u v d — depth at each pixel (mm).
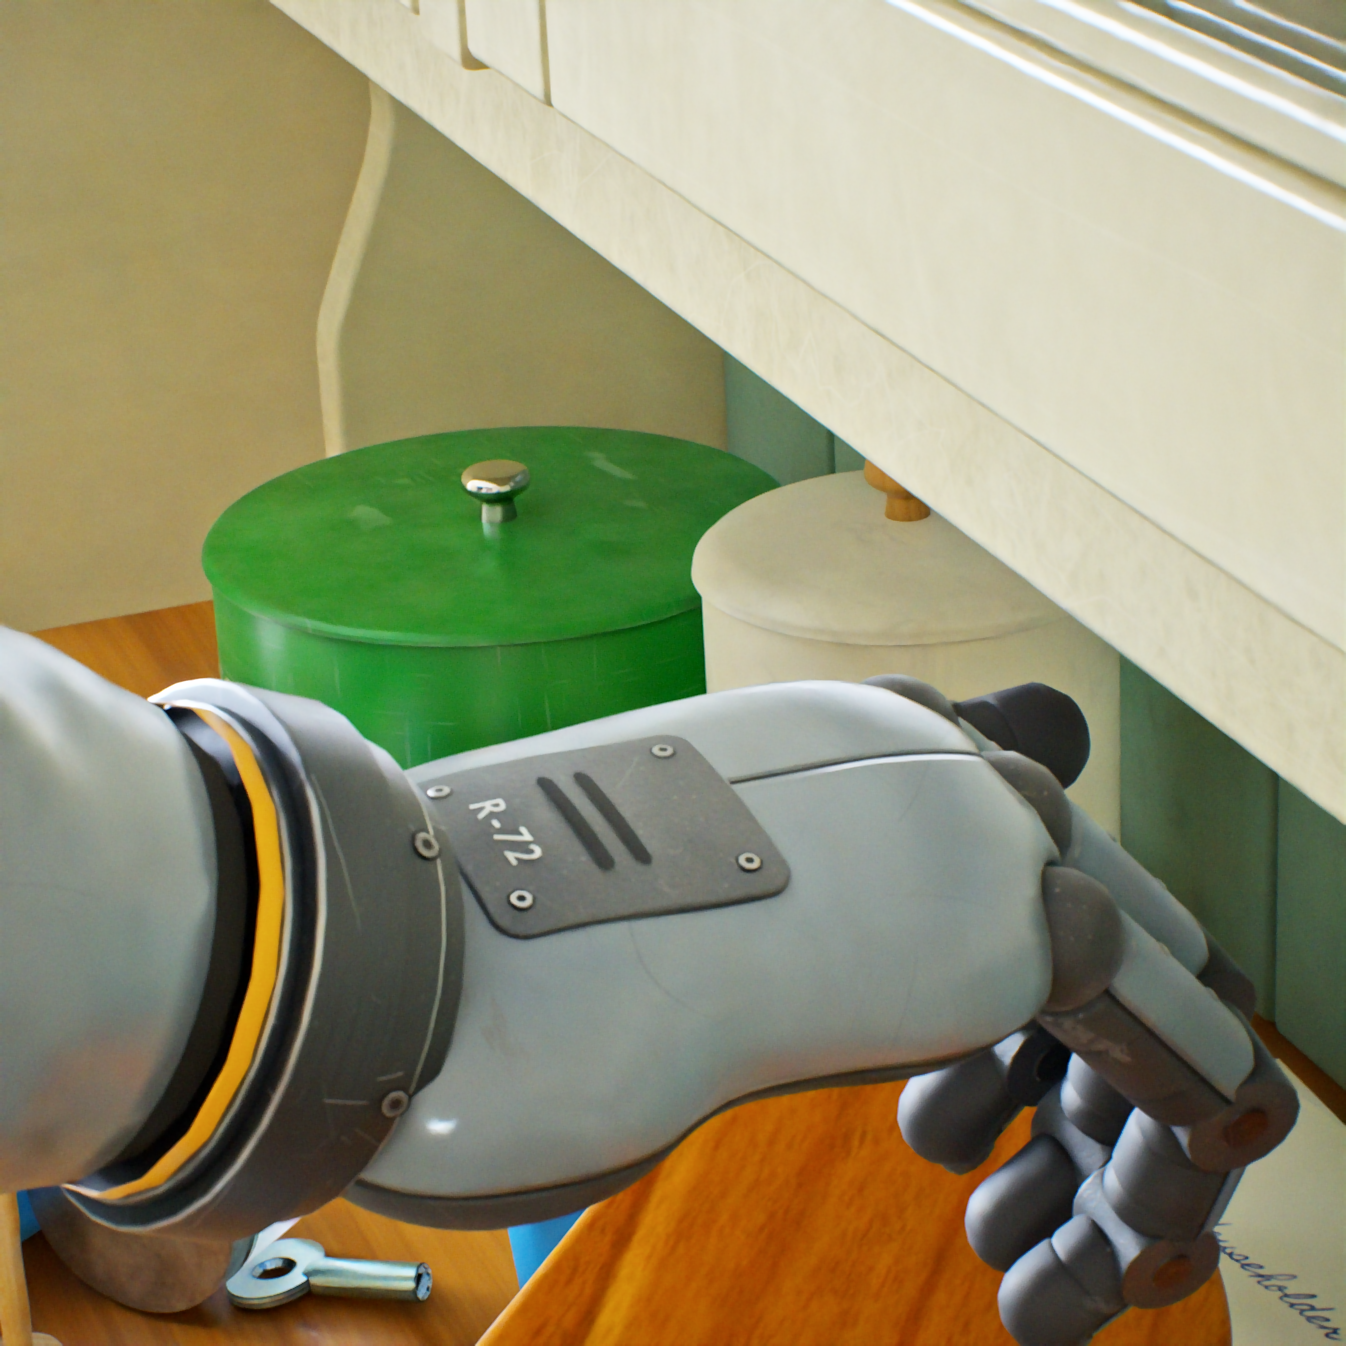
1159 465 479
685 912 484
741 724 518
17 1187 449
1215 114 454
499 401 1367
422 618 1151
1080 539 553
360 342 1343
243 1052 447
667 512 1216
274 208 1400
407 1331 956
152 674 1343
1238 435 458
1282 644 501
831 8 552
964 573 991
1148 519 486
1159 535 529
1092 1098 565
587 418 1380
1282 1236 938
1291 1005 1052
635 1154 475
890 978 489
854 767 511
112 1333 963
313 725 465
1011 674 988
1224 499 464
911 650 981
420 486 1250
